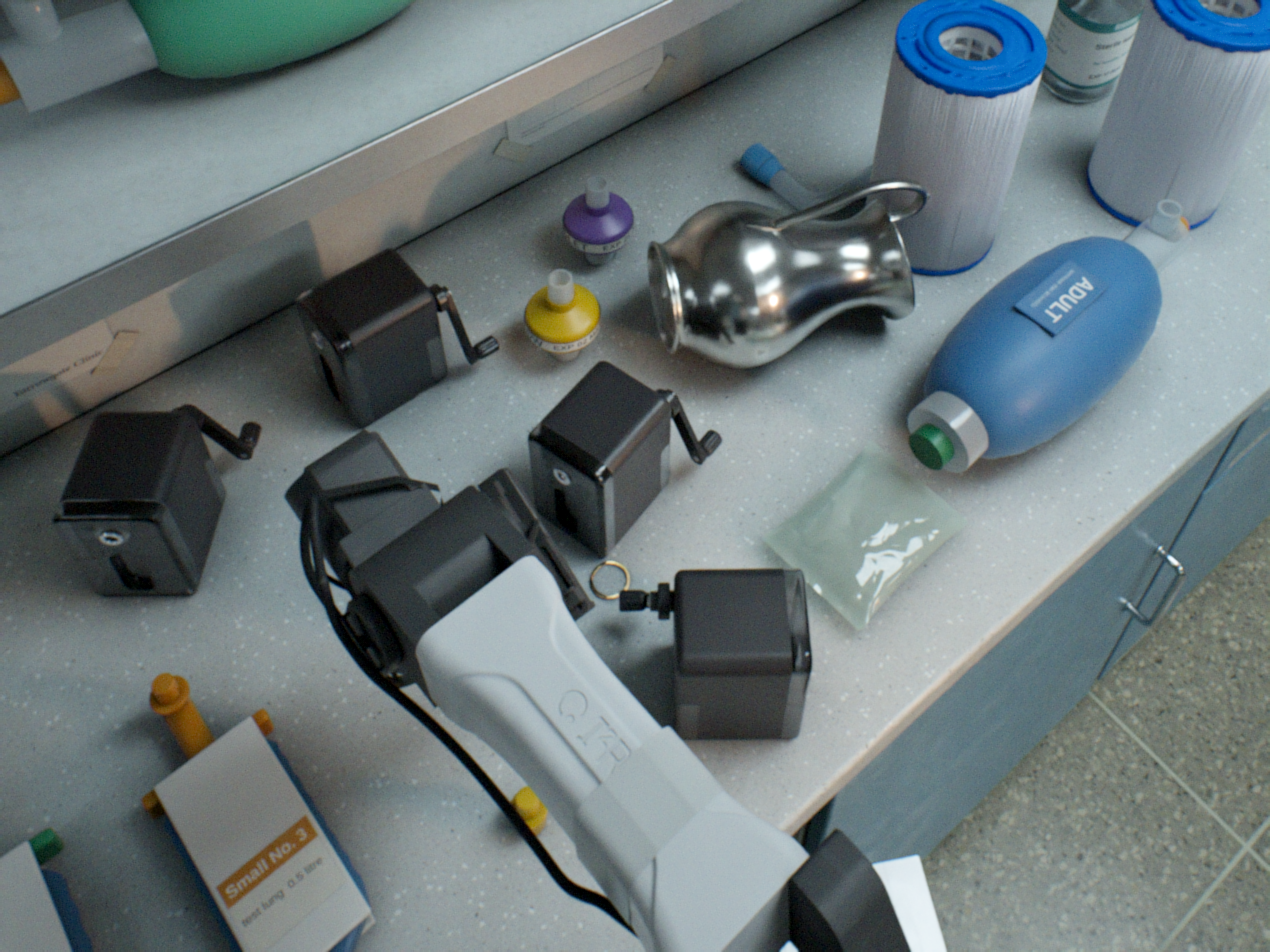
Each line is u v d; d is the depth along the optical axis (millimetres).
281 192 709
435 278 1189
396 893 839
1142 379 1132
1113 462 1072
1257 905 1683
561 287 1090
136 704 918
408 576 591
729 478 1050
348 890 817
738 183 1285
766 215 1069
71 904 816
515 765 564
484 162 1224
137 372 1093
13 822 866
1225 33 1098
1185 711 1846
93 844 857
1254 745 1818
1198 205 1230
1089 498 1048
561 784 522
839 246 1083
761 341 1045
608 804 508
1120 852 1717
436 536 606
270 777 859
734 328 1036
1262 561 2010
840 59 1424
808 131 1341
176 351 1108
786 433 1082
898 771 1147
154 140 739
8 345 652
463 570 597
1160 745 1812
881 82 1399
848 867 486
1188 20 1106
